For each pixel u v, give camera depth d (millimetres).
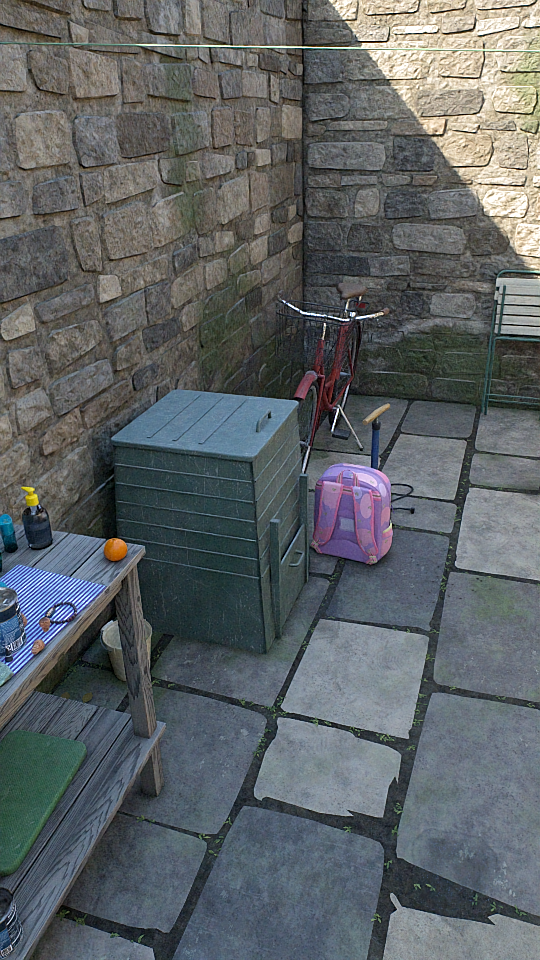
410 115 4329
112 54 2455
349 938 1775
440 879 1907
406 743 2320
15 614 1447
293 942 1769
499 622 2853
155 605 2801
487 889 1879
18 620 1459
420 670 2620
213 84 3216
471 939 1767
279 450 2678
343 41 4266
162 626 2831
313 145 4565
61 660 2602
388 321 4902
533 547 3334
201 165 3225
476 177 4361
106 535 2794
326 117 4471
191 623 2777
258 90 3746
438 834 2025
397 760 2260
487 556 3276
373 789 2165
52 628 1539
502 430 4555
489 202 4389
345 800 2133
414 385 5035
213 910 1845
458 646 2732
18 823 1783
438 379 4966
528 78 4061
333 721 2411
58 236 2283
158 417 2736
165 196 2939
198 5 2993
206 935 1789
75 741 2014
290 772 2228
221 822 2076
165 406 2839
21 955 1527
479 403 4957
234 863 1960
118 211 2589
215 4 3136
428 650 2717
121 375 2777
